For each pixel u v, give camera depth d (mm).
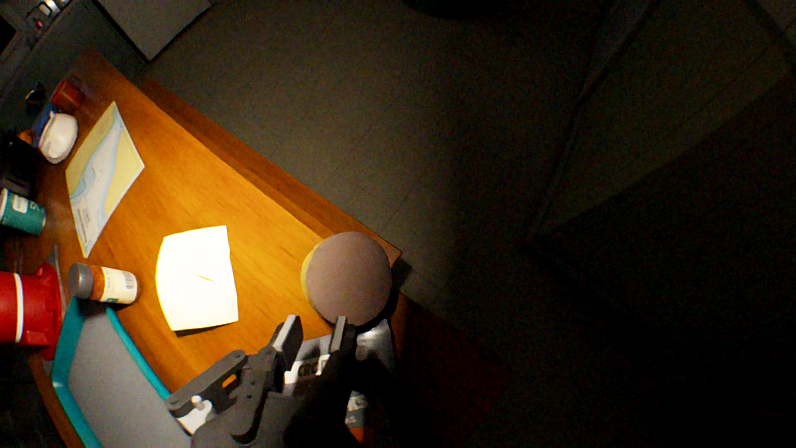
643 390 785
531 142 1125
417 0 1333
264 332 273
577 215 659
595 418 789
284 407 108
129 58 1348
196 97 1330
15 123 683
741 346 282
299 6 1497
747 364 330
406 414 105
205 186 323
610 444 735
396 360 260
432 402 246
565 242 809
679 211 368
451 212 1062
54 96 366
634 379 809
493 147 1126
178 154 342
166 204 322
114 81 433
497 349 919
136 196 331
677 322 602
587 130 898
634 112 524
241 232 304
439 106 1193
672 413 708
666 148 338
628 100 586
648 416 738
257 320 277
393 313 273
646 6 504
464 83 1225
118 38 1156
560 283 962
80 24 807
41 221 334
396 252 581
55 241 328
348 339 165
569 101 1183
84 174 354
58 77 876
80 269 192
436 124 1167
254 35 1441
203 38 1510
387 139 1159
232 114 1261
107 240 316
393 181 1107
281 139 1193
